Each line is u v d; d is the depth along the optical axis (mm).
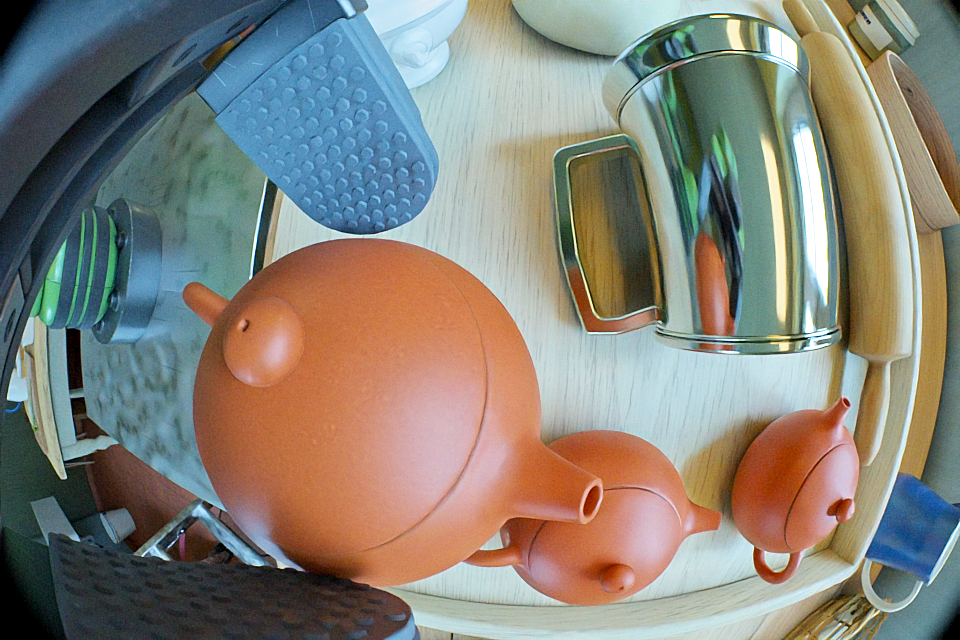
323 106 53
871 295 122
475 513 51
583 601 101
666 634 127
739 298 88
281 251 179
